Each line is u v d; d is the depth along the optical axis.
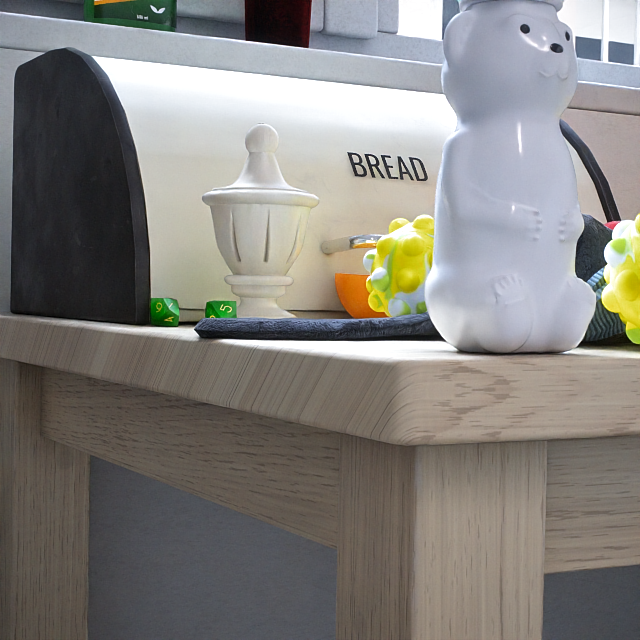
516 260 0.482
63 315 0.867
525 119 0.488
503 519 0.488
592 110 1.324
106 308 0.793
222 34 1.257
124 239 0.766
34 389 0.961
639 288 0.523
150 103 0.817
